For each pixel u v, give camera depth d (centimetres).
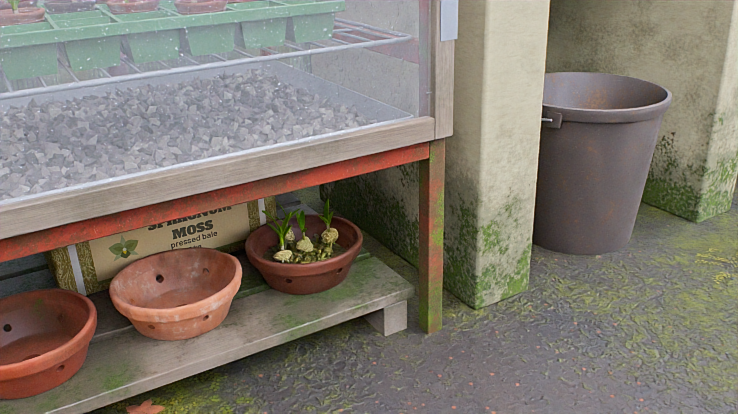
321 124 91.6
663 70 124.5
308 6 76.4
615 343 92.3
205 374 88.6
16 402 74.2
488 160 91.7
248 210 105.0
